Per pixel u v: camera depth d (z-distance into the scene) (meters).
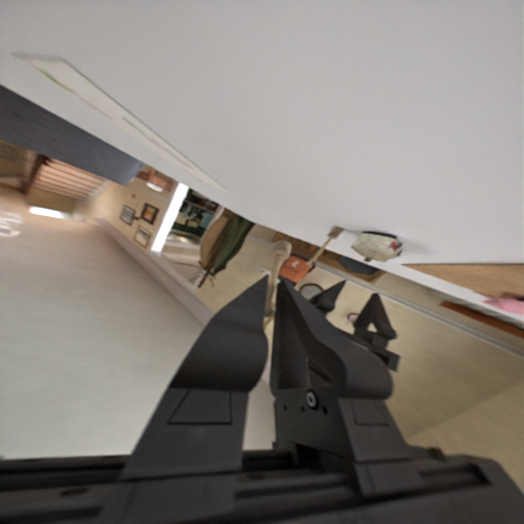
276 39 0.054
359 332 0.199
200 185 0.418
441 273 0.271
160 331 1.658
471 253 0.153
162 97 0.112
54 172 3.512
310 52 0.054
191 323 1.960
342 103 0.066
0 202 3.037
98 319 1.504
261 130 0.103
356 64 0.052
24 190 3.844
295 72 0.061
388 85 0.054
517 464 0.644
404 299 1.038
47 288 1.607
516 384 0.817
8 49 0.134
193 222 7.086
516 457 0.658
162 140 0.193
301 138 0.095
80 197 4.726
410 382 1.024
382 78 0.053
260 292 0.074
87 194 4.426
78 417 0.881
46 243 2.351
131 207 3.153
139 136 0.215
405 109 0.059
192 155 0.208
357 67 0.052
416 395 1.008
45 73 0.146
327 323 0.069
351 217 0.191
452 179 0.080
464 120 0.055
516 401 0.773
